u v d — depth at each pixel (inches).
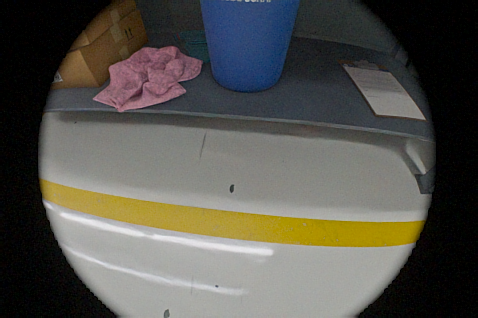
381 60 25.70
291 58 24.06
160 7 28.40
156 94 18.34
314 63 23.43
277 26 13.60
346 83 20.80
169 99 18.21
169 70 18.35
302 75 21.47
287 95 19.03
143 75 20.67
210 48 16.92
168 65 19.40
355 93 19.65
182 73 19.65
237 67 16.60
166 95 17.97
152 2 27.57
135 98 18.12
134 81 19.95
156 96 18.05
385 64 24.96
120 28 21.28
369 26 26.58
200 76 21.15
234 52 15.34
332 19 27.29
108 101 18.46
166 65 20.59
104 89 19.89
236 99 18.58
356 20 26.40
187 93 19.19
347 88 20.17
